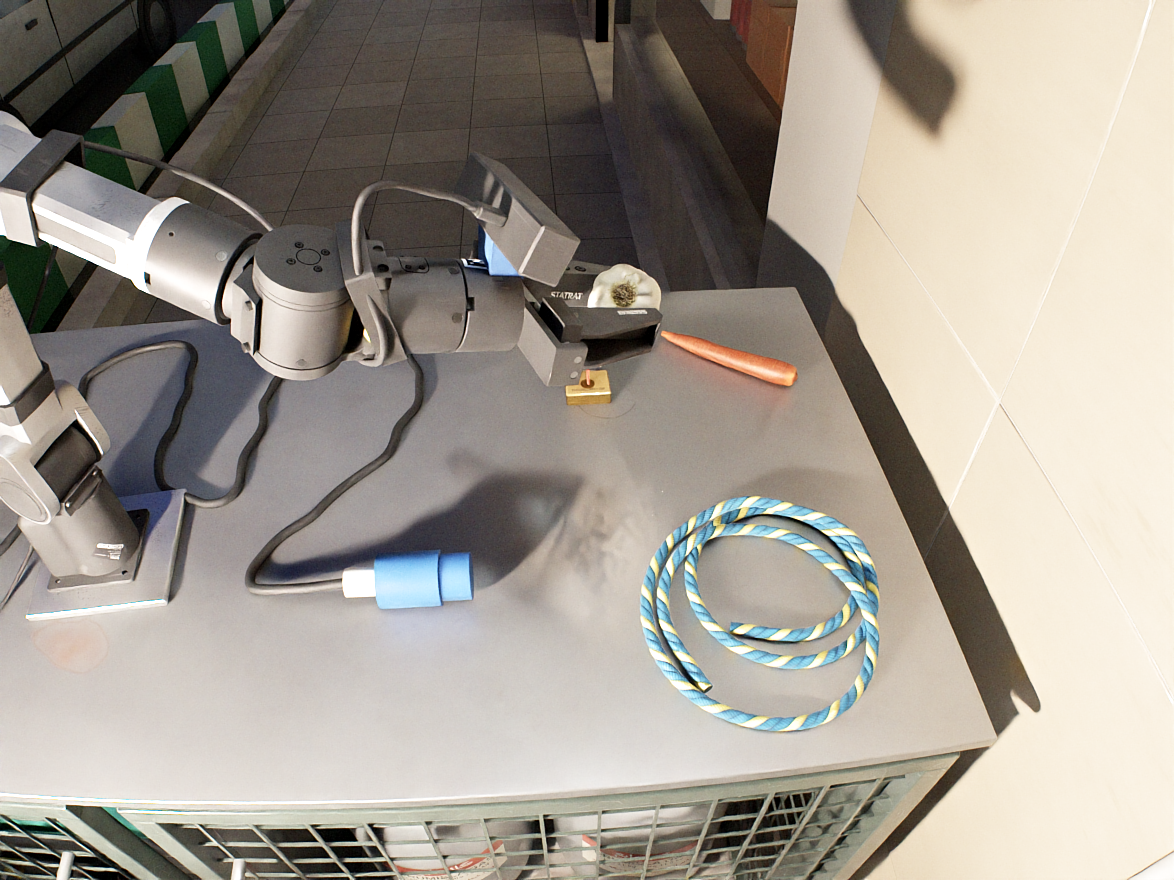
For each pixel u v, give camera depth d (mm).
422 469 819
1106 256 533
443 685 642
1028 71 600
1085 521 577
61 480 620
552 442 847
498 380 920
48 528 653
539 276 426
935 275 800
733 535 756
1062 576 609
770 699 632
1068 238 579
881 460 967
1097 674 562
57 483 616
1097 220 539
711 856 1422
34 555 729
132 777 573
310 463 825
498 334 479
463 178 495
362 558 736
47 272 584
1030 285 634
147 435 855
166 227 409
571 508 781
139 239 406
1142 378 505
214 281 412
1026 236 633
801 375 927
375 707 627
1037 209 613
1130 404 520
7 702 612
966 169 718
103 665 644
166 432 845
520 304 476
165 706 620
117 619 680
